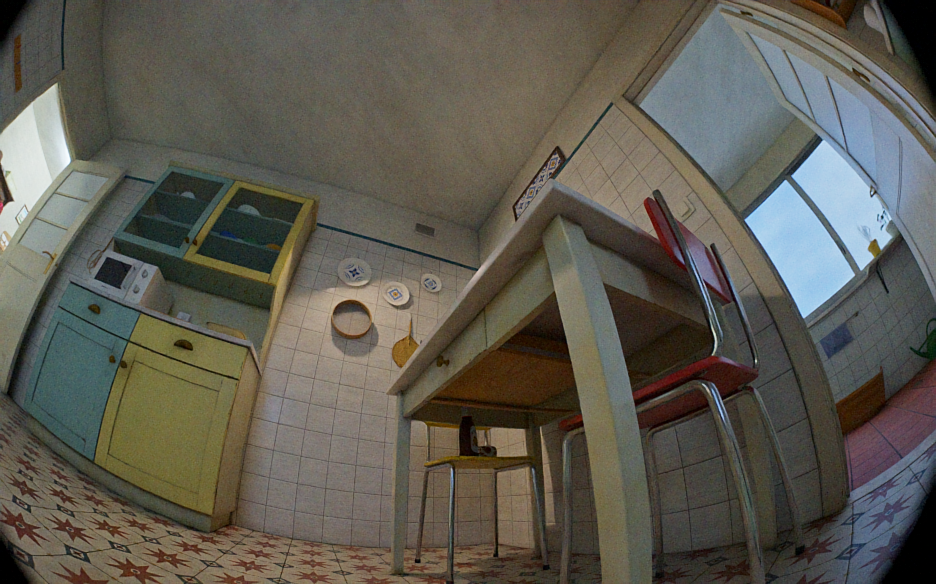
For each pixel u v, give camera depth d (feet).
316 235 7.214
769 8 1.482
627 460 0.926
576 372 1.263
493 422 4.361
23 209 3.739
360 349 6.134
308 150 7.407
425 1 4.626
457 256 8.877
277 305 5.429
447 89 6.310
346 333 6.005
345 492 4.464
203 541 1.962
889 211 1.341
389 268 7.614
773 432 1.262
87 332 2.532
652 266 2.016
